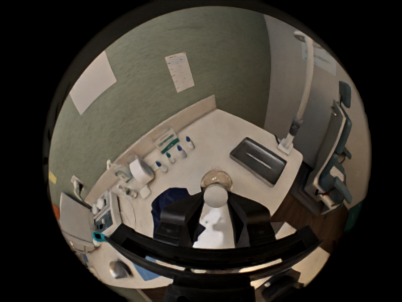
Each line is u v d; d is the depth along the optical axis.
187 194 0.326
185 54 0.315
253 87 0.771
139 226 0.275
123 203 0.344
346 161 0.359
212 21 0.201
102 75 0.151
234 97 0.704
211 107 0.602
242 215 0.065
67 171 0.152
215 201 0.104
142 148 0.459
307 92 0.134
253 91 0.807
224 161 0.385
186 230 0.063
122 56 0.159
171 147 0.492
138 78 0.276
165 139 0.444
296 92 0.701
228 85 0.597
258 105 1.016
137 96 0.323
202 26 0.218
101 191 0.362
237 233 0.077
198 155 0.427
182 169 0.401
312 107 0.626
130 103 0.319
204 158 0.412
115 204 0.311
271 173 0.310
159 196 0.332
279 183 0.285
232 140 0.441
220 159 0.394
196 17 0.154
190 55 0.333
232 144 0.427
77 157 0.205
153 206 0.294
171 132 0.448
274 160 0.336
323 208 0.539
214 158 0.403
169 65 0.319
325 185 0.433
